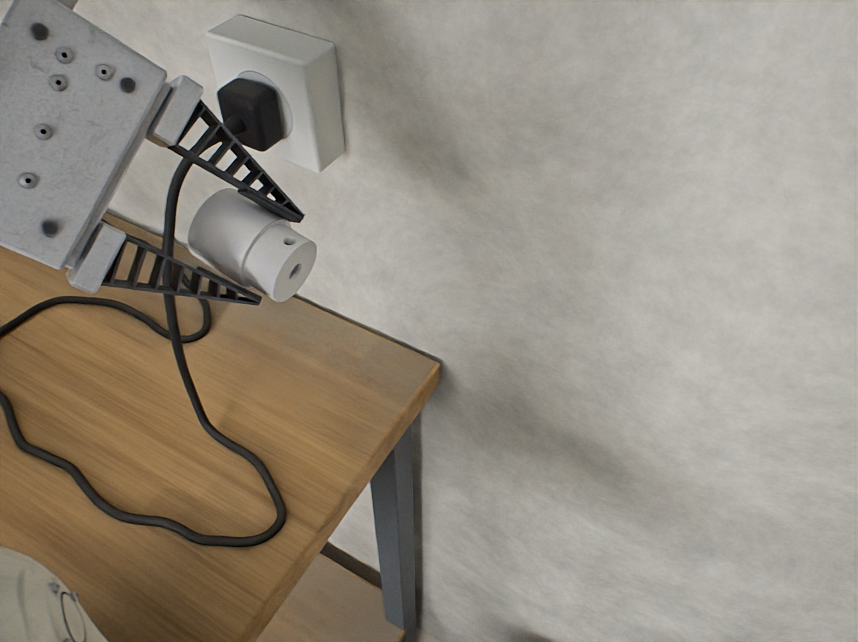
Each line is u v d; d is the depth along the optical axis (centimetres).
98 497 51.2
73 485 52.6
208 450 54.8
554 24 36.2
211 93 54.2
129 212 73.9
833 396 42.5
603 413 54.9
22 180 27.9
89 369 60.4
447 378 63.2
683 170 37.8
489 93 41.0
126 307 64.6
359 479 53.7
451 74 41.5
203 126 57.4
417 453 76.0
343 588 106.0
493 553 82.7
